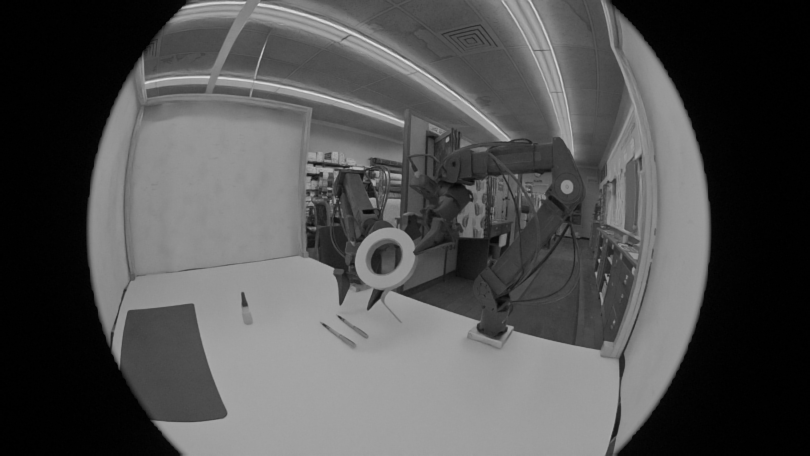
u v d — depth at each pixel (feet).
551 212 1.257
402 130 21.560
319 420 0.844
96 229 0.515
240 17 0.961
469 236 9.720
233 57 6.762
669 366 0.239
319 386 1.090
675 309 0.403
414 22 6.212
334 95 13.247
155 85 4.921
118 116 0.592
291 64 8.780
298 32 6.322
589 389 0.860
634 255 3.985
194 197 2.465
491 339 1.539
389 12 5.653
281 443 0.638
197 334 1.231
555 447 0.543
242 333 1.441
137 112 1.221
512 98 11.740
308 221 17.324
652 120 0.744
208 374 0.898
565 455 0.452
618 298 4.331
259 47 6.683
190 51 4.581
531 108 12.540
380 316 2.000
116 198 1.119
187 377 0.776
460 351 1.500
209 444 0.406
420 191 1.713
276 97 12.541
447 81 10.966
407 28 6.620
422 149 8.661
